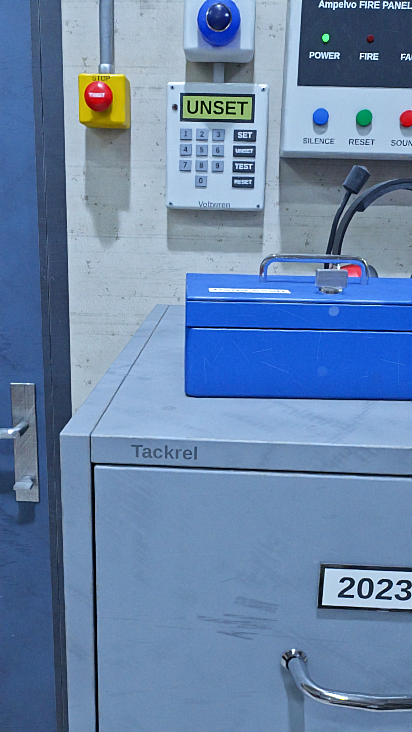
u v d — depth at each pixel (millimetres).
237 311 526
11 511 1219
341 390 545
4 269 1107
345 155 914
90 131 988
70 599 485
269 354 536
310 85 888
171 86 938
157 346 735
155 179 1002
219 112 944
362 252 1017
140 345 737
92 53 961
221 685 499
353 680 493
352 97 890
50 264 1069
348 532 463
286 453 450
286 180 995
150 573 477
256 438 453
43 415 1169
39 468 1195
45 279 1075
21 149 1057
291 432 467
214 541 469
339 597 473
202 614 484
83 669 500
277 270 1029
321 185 994
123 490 462
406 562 467
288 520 462
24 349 1140
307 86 889
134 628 489
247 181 965
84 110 927
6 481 1205
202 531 467
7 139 1054
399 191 992
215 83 937
